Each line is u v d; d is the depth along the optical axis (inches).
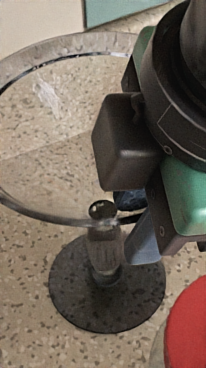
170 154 6.98
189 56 6.07
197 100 6.26
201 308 10.66
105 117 7.54
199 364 9.95
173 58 6.45
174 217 7.18
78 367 15.14
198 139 6.30
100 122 7.80
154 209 7.97
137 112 7.11
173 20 7.28
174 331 10.37
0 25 16.77
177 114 6.24
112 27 18.60
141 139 7.29
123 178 7.73
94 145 8.21
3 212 18.72
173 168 7.12
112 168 7.49
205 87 6.06
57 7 17.32
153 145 7.29
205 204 6.82
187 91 6.31
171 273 16.93
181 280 16.76
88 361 15.24
